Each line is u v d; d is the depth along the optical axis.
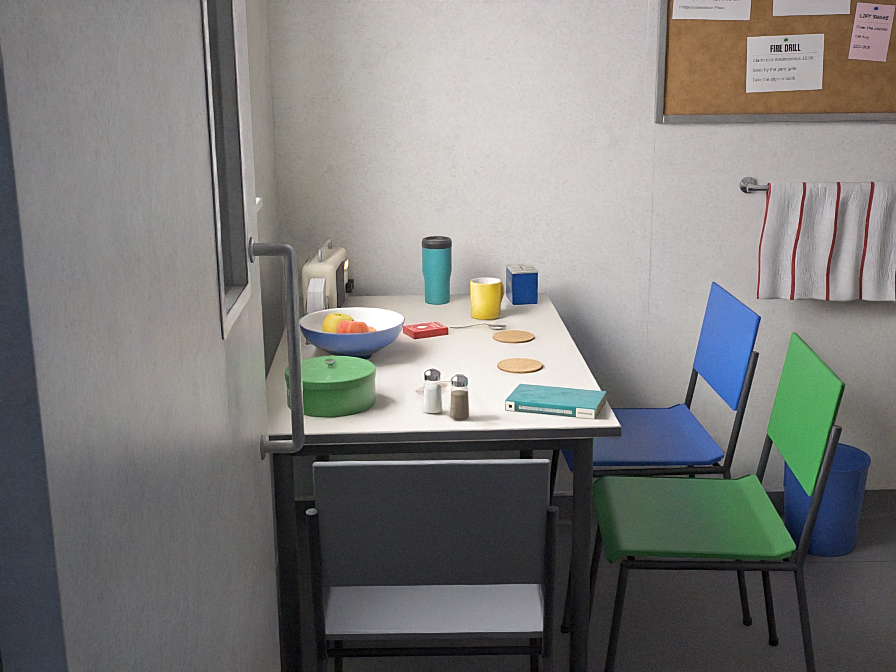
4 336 0.706
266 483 1.746
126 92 0.944
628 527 2.391
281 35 3.071
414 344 2.685
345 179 3.178
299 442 1.693
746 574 3.134
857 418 3.410
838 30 3.096
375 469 1.810
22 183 0.694
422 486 1.825
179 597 1.117
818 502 2.238
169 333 1.091
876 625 2.864
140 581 0.966
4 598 0.753
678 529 2.386
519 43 3.095
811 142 3.189
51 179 0.749
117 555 0.895
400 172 3.177
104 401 0.865
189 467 1.175
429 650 1.980
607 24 3.089
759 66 3.113
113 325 0.894
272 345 3.034
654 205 3.223
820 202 3.152
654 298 3.294
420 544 1.874
